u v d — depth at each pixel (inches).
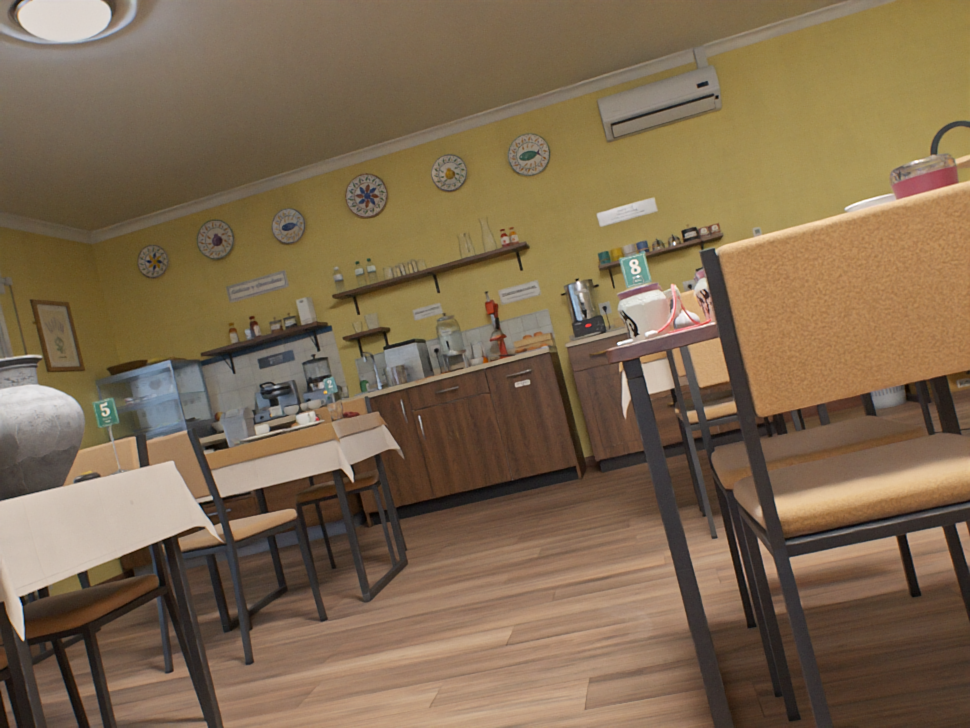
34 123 185.03
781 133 240.66
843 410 236.70
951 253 46.17
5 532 68.14
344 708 92.38
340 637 123.59
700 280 58.26
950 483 49.01
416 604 132.27
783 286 47.43
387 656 108.00
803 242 46.90
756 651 79.60
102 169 222.15
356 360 262.58
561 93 249.60
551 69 230.96
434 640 109.91
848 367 47.84
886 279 46.77
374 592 145.22
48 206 240.08
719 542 123.85
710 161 244.05
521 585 127.65
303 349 265.48
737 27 234.18
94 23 144.07
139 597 93.72
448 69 212.90
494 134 254.20
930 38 233.62
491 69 220.09
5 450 78.42
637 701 74.99
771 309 47.73
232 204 268.50
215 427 260.04
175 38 163.46
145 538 85.28
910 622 77.45
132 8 148.18
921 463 53.81
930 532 103.28
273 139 231.54
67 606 87.04
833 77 238.02
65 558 73.74
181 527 91.87
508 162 253.70
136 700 117.10
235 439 154.11
